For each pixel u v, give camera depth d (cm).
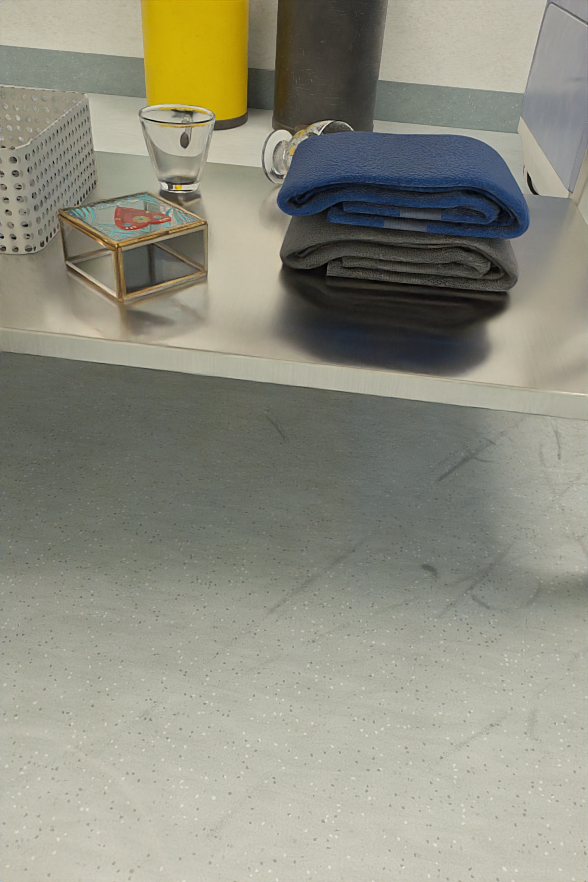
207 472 79.5
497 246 66.9
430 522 75.3
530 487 80.9
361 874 47.6
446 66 201.9
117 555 68.9
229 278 67.9
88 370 94.5
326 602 65.9
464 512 76.9
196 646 61.2
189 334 58.9
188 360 57.7
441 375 56.3
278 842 48.9
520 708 58.3
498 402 56.6
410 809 51.3
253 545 71.0
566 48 123.0
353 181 63.2
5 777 51.3
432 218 64.3
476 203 63.9
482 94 204.7
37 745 53.3
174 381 93.7
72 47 210.7
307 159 69.4
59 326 58.7
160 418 87.0
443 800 51.9
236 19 179.7
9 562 67.3
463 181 62.3
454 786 52.8
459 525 75.2
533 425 90.8
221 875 47.1
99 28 206.7
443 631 64.1
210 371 58.1
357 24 172.7
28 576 66.1
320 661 60.7
